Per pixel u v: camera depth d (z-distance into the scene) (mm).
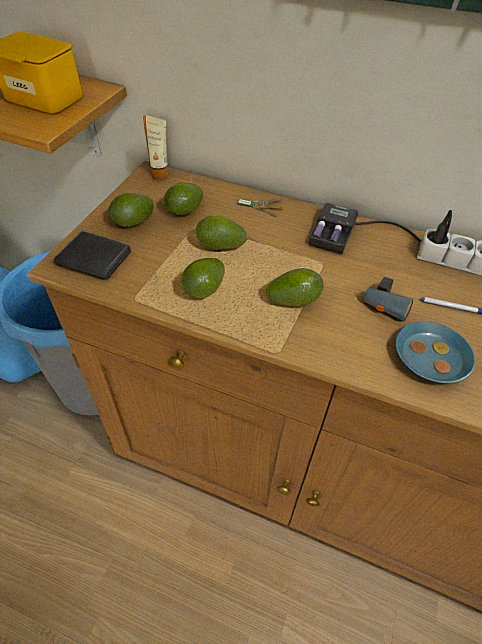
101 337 947
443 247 871
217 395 938
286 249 919
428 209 947
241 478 1230
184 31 880
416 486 910
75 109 929
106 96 970
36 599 1263
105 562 1323
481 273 880
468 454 757
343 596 1287
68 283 838
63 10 944
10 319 1243
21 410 1625
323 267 888
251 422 983
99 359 1024
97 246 879
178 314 795
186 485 1470
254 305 814
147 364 956
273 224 970
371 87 825
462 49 739
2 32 1034
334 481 1014
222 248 885
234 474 1229
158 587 1287
